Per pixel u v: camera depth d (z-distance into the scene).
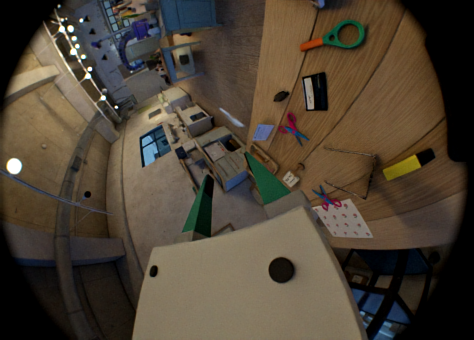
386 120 0.094
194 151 2.289
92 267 0.662
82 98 1.264
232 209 1.897
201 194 0.105
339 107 0.178
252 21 0.546
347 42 0.077
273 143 0.473
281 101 0.317
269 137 0.474
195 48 1.481
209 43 1.146
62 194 0.543
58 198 0.368
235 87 1.397
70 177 0.736
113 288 0.733
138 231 1.609
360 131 0.158
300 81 0.224
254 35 0.655
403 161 0.080
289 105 0.302
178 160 2.466
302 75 0.208
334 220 0.334
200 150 2.083
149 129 3.195
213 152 1.955
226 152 1.988
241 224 1.760
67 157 0.972
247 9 0.464
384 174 0.127
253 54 0.828
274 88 0.307
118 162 2.369
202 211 0.091
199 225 0.079
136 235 1.563
